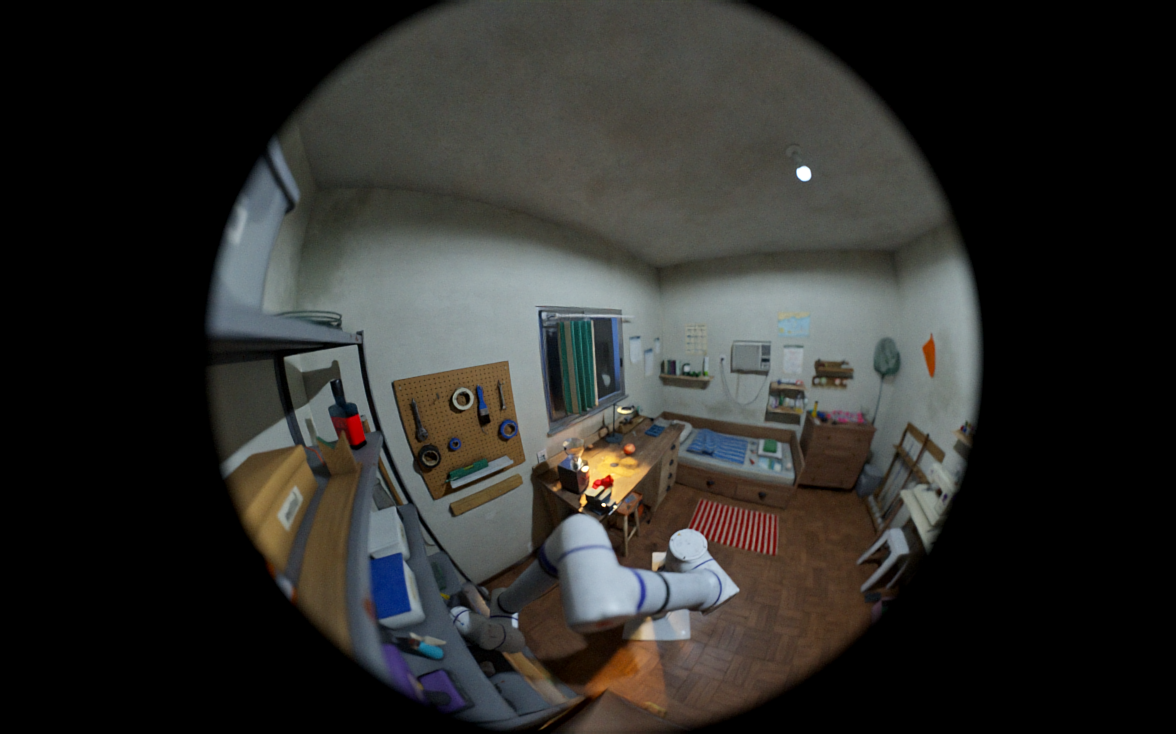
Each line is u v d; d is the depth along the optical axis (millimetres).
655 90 313
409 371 748
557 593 899
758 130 360
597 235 1619
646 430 1896
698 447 2067
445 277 850
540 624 627
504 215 1044
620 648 455
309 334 143
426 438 763
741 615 465
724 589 317
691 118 412
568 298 1495
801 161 364
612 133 545
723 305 2195
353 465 253
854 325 1112
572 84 300
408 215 635
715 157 605
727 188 826
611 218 1327
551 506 1314
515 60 175
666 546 1271
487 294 1038
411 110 208
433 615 162
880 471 641
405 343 729
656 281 2646
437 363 855
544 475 1308
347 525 123
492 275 1048
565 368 1400
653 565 656
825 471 1138
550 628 604
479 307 1010
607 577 228
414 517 480
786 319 1692
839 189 421
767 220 1059
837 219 673
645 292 2401
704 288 2320
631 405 2222
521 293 1202
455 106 278
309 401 353
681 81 255
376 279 587
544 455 1362
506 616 304
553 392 1507
